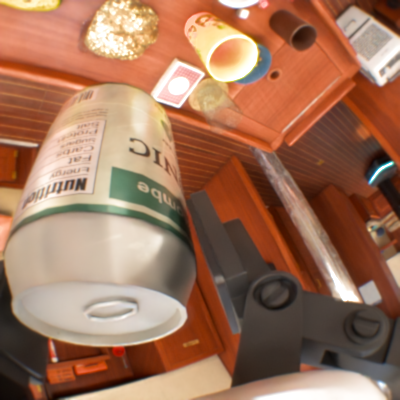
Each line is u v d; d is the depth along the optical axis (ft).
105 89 0.377
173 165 0.348
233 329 0.245
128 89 0.396
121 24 1.092
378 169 10.621
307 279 9.087
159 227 0.241
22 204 0.236
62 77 1.257
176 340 5.897
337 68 2.024
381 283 9.011
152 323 0.302
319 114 2.359
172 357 5.544
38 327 0.255
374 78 3.828
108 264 0.202
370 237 10.518
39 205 0.216
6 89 3.141
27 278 0.193
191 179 7.084
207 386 5.753
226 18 1.363
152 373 5.604
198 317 6.698
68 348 5.636
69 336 0.289
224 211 6.960
